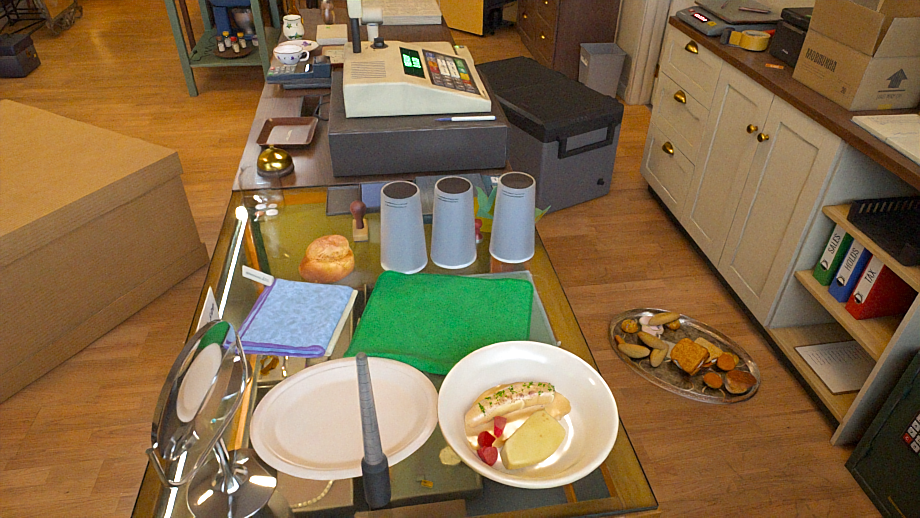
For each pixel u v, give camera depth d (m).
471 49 5.151
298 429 0.831
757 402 2.083
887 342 1.789
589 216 3.032
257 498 0.740
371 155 1.384
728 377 2.097
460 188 1.068
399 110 1.414
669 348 2.285
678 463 1.879
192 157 3.449
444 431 0.760
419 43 1.792
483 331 0.993
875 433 1.750
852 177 1.861
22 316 1.994
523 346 0.888
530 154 2.884
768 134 2.114
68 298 2.127
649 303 2.497
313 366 0.906
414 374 0.897
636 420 2.009
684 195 2.733
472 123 1.399
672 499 1.779
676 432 1.974
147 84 4.338
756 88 2.160
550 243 2.833
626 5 4.154
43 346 2.087
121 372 2.129
